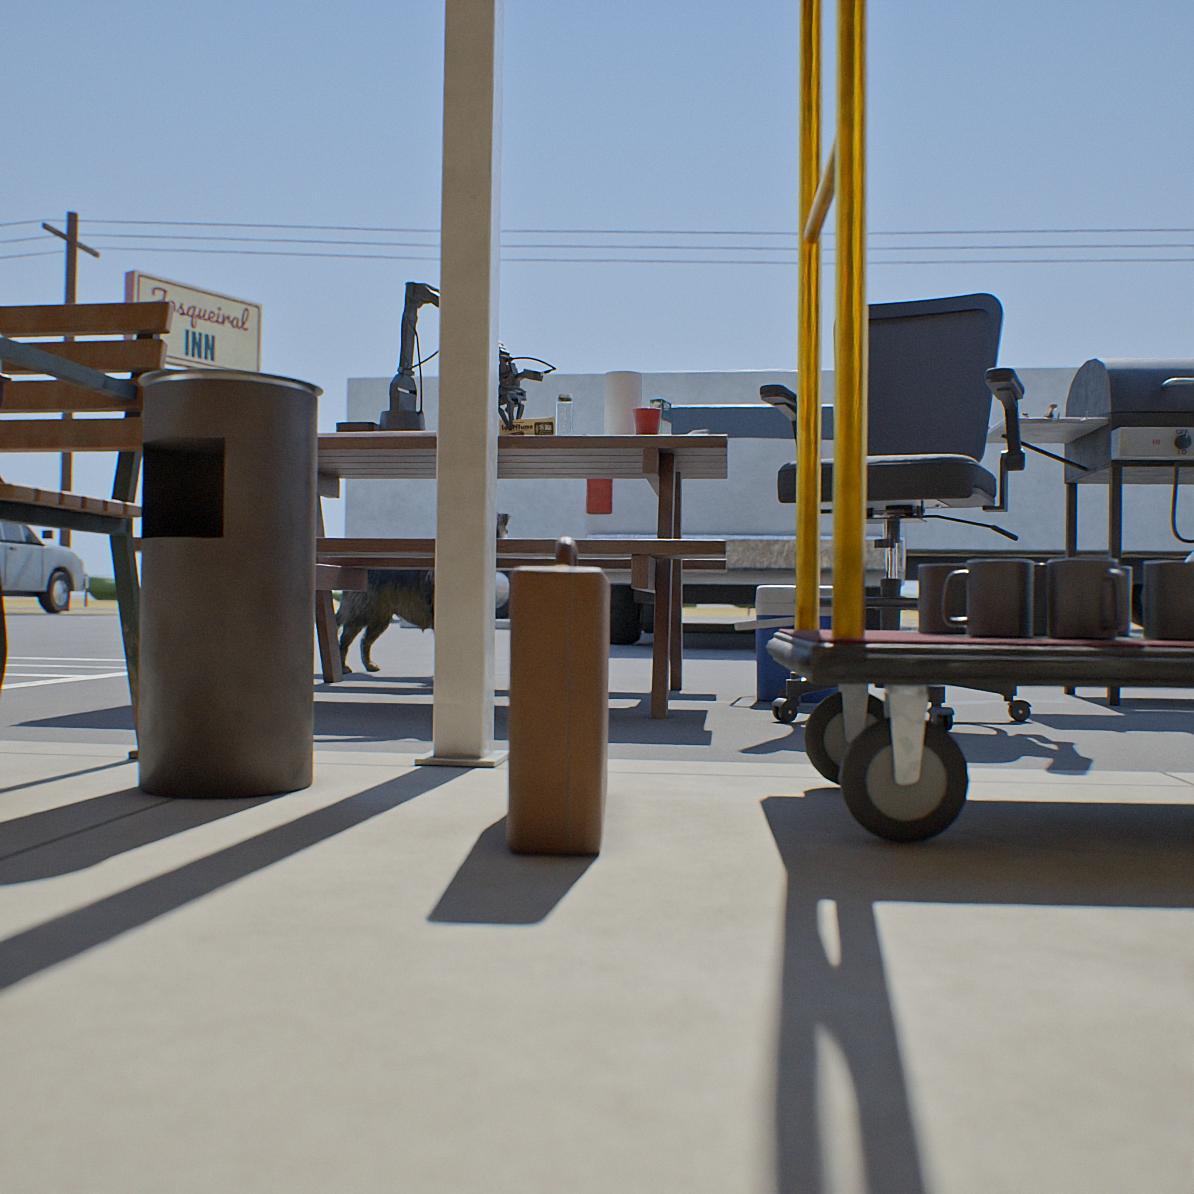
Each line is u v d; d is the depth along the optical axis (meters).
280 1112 0.611
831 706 1.756
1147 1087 0.653
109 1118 0.599
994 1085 0.657
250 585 1.600
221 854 1.240
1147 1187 0.537
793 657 1.363
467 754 1.966
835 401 1.334
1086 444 3.588
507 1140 0.584
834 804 1.612
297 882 1.122
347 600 4.407
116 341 1.950
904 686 1.329
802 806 1.593
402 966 0.866
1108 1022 0.759
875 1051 0.708
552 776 1.254
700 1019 0.762
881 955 0.908
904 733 1.330
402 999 0.793
